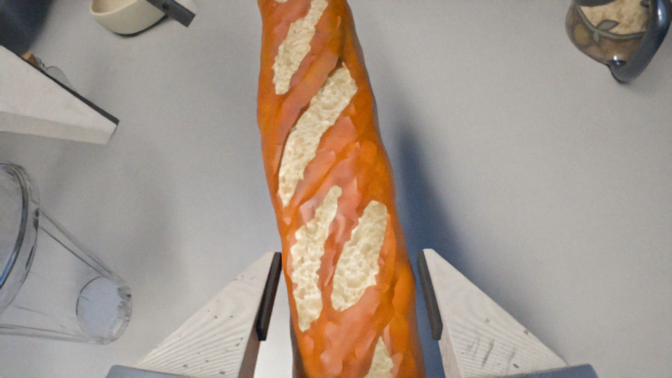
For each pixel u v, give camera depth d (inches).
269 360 9.27
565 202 10.67
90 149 13.48
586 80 13.04
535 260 9.91
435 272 4.17
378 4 16.07
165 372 2.84
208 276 10.55
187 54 15.60
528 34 14.50
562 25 14.75
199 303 10.16
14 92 2.53
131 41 16.81
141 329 9.84
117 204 12.05
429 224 10.78
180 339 3.23
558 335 8.80
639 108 12.20
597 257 9.70
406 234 10.69
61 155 13.54
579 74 13.22
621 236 9.90
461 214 10.83
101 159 13.15
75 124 2.91
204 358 3.03
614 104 12.38
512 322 3.33
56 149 13.76
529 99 12.74
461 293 3.80
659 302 8.74
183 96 14.27
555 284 9.50
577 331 8.77
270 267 4.38
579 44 13.59
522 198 10.89
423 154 11.96
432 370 8.80
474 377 2.78
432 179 11.49
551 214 10.53
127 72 15.57
